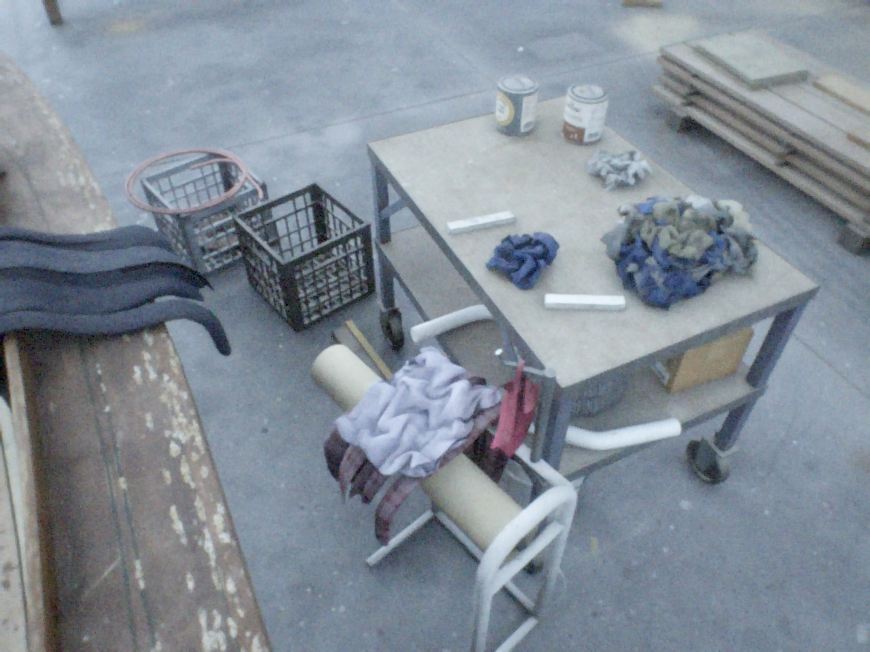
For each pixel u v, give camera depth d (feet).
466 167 5.696
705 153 10.545
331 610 5.519
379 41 13.528
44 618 2.323
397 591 5.631
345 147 10.647
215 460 6.536
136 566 2.632
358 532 6.007
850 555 5.864
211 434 6.752
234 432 6.770
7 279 3.427
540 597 5.124
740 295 4.574
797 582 5.693
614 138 6.040
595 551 5.881
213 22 14.197
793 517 6.120
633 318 4.414
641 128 11.091
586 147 5.930
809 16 14.507
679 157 10.460
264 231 8.045
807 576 5.730
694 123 10.991
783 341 5.007
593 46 13.381
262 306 8.068
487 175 5.610
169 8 14.744
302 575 5.727
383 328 7.456
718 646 5.326
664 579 5.709
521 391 3.906
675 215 4.669
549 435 4.402
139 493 2.861
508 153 5.856
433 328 5.655
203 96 11.849
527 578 5.713
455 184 5.515
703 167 10.259
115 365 3.357
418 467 4.023
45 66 12.685
